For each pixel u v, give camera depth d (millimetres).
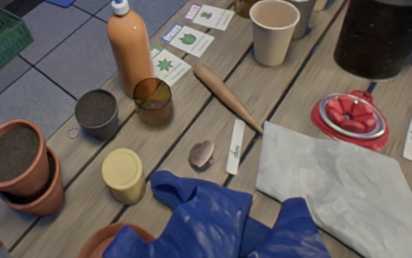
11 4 2705
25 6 2643
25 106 1915
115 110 693
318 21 835
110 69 1980
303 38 807
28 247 603
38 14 2529
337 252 526
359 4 621
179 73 800
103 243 577
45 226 621
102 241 579
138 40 661
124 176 584
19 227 630
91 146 718
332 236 537
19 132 587
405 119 639
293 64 761
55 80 2009
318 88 706
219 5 951
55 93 1936
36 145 561
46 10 2545
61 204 644
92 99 725
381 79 690
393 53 642
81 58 2096
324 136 635
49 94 1941
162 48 869
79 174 692
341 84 703
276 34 684
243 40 841
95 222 608
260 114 691
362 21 630
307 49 782
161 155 672
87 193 648
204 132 688
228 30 876
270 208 569
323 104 662
